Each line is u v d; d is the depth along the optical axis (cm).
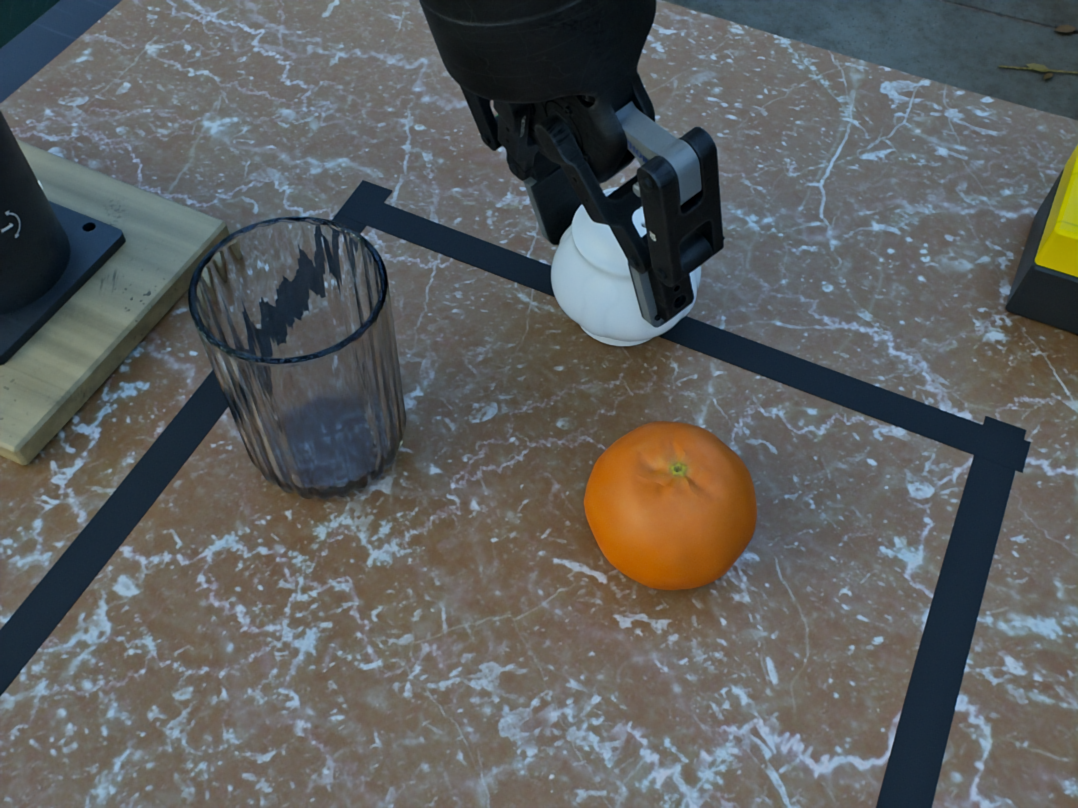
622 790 37.4
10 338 45.2
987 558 42.7
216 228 49.6
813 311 49.6
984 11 204.9
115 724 38.2
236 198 52.6
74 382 44.6
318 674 39.3
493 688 39.2
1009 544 43.1
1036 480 44.8
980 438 45.9
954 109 57.5
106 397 45.9
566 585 41.5
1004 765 38.3
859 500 44.0
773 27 200.9
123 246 48.8
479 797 37.1
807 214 53.0
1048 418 46.6
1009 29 201.5
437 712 38.7
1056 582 42.3
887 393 47.0
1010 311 49.6
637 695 39.2
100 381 45.8
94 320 46.4
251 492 43.5
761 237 52.1
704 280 50.5
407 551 42.2
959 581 42.1
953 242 52.2
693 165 34.9
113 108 55.8
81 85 56.6
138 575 41.4
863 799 37.5
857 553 42.7
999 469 45.0
